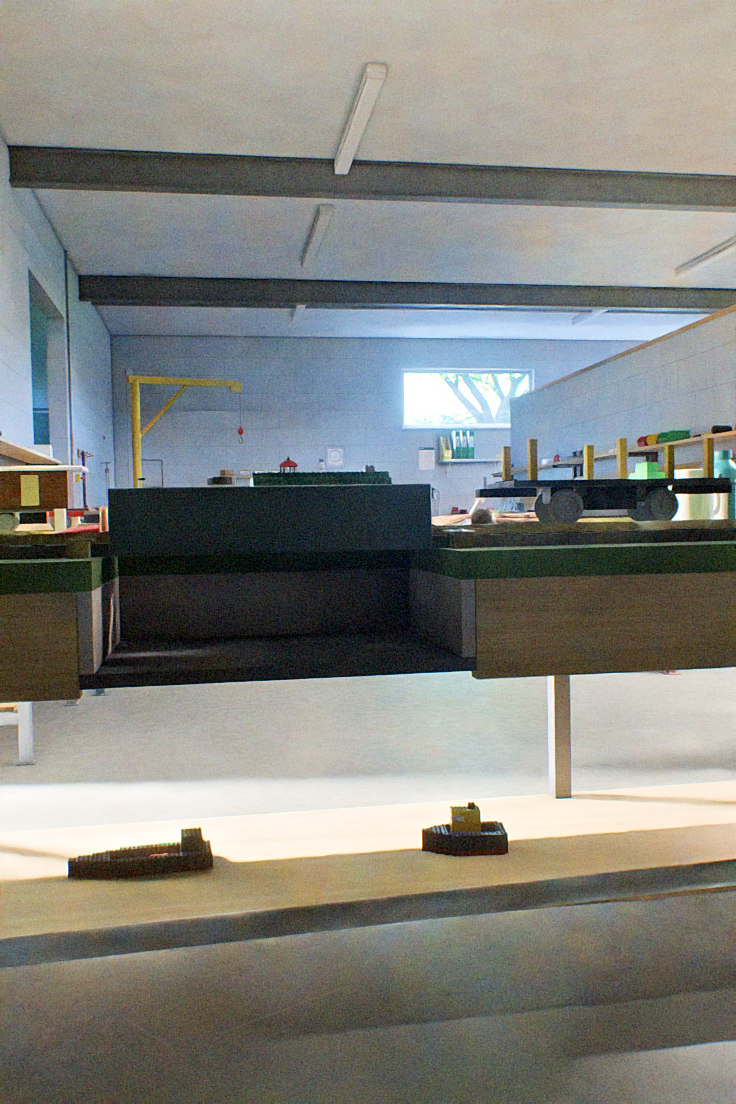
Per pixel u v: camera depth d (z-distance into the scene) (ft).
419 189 20.774
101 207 23.060
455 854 5.737
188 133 18.793
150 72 16.224
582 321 36.576
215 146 19.470
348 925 3.555
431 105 17.749
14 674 2.415
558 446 26.564
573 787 9.410
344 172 20.391
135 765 10.626
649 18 14.796
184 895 5.219
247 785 9.724
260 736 11.935
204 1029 5.054
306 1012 5.207
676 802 6.713
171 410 38.964
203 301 29.986
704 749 10.813
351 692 14.853
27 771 10.463
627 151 20.198
